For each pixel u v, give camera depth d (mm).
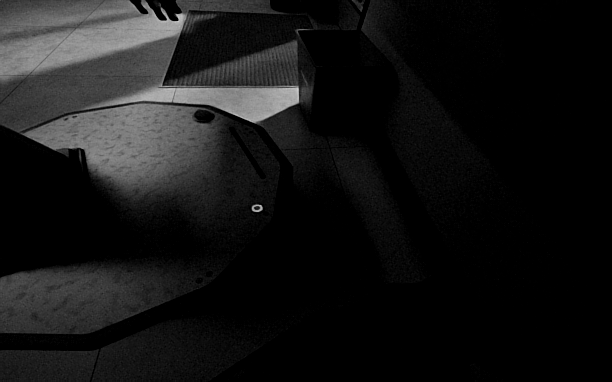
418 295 87
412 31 511
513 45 248
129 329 247
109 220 314
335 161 732
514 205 332
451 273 472
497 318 382
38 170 284
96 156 377
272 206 348
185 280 277
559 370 299
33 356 399
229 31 1226
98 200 330
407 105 562
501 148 341
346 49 714
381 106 693
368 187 680
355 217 616
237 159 398
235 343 433
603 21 225
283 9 1449
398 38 566
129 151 389
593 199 248
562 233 279
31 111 753
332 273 524
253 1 1540
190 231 314
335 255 550
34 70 887
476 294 419
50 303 252
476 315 420
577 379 281
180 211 331
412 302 84
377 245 574
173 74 942
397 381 113
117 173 360
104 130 413
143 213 324
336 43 689
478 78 365
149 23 1213
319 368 55
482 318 411
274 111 858
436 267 518
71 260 280
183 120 445
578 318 273
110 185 347
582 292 266
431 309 85
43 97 799
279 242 470
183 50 1065
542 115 285
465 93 393
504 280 361
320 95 621
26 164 272
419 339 88
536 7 278
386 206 645
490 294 390
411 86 537
